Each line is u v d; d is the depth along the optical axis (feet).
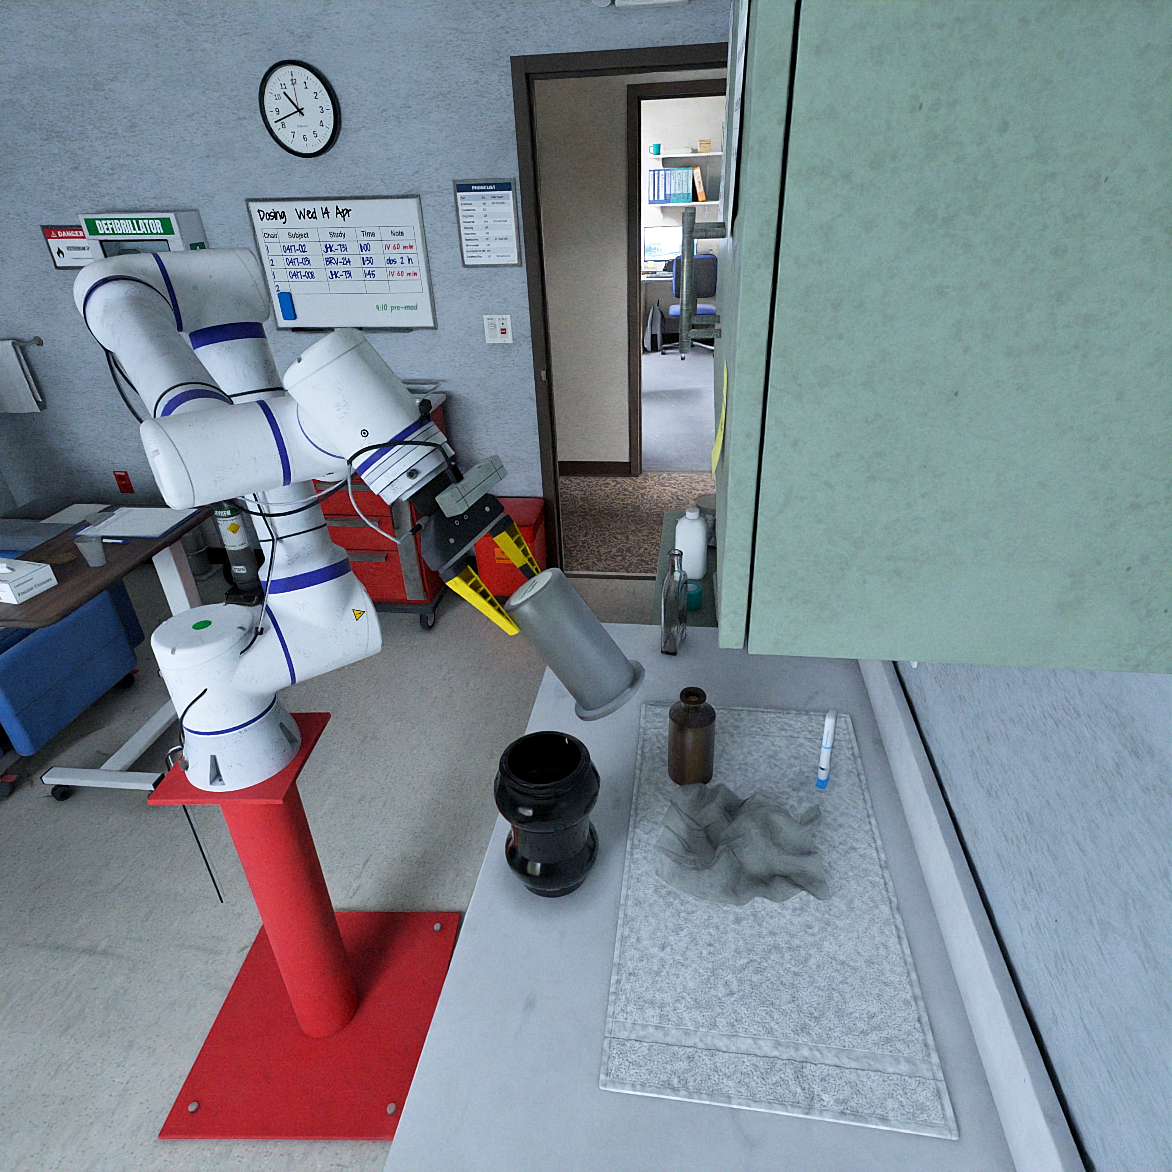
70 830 7.750
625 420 15.313
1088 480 1.431
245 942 6.532
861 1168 2.377
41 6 9.264
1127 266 1.257
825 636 1.670
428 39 8.849
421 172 9.525
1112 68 1.140
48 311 11.111
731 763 3.920
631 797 3.754
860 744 4.034
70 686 8.476
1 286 11.027
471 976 2.962
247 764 4.380
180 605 8.998
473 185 9.476
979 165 1.216
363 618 4.536
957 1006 2.801
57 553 7.676
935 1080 2.574
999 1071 2.487
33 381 11.694
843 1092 2.548
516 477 11.365
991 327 1.325
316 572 4.365
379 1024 5.813
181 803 4.360
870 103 1.195
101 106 9.691
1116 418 1.371
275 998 6.033
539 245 9.850
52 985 6.286
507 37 8.733
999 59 1.151
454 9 8.679
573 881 3.169
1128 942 1.945
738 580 1.636
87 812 7.958
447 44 8.846
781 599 1.640
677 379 22.829
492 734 8.766
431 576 10.484
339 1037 5.743
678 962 2.965
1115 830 2.009
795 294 1.341
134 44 9.308
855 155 1.230
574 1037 2.744
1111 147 1.184
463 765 8.329
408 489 2.669
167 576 8.813
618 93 12.645
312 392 2.521
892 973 2.901
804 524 1.549
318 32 8.972
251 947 6.435
